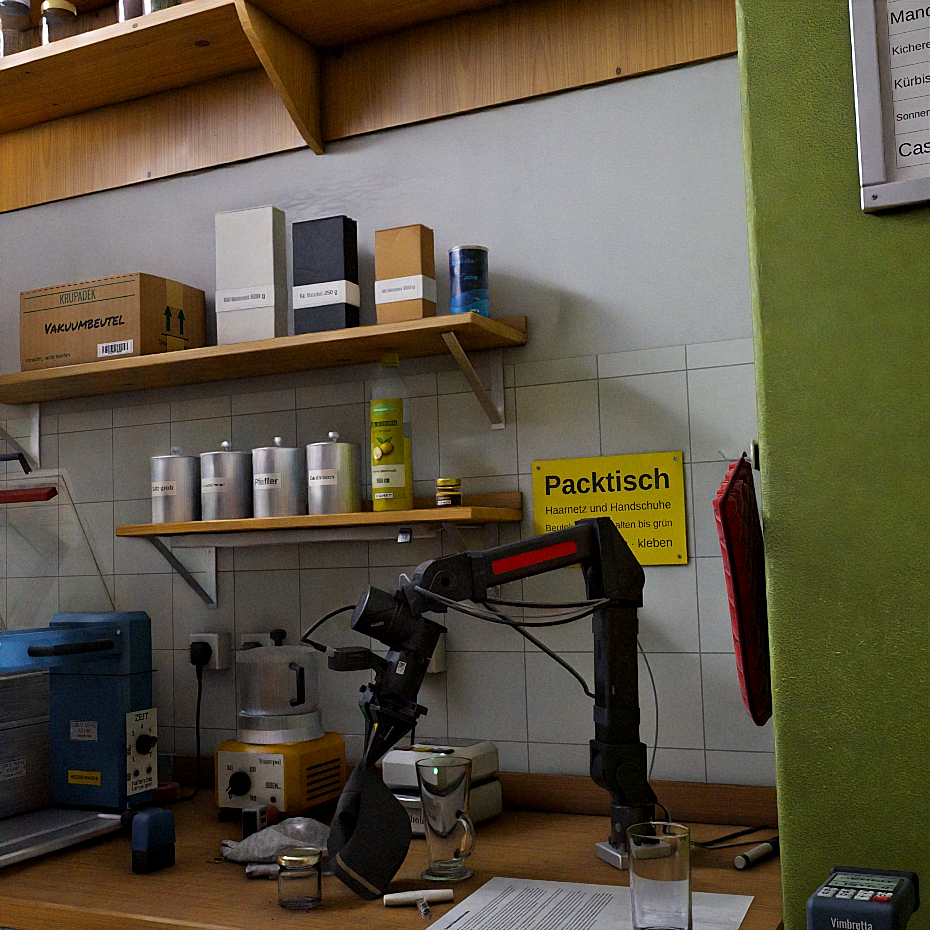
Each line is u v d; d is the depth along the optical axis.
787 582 1.201
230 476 2.079
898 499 1.158
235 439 2.257
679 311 1.885
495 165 2.046
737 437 1.830
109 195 2.438
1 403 2.480
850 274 1.190
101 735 1.887
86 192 2.451
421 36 2.113
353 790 1.488
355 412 2.141
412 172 2.119
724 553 1.243
